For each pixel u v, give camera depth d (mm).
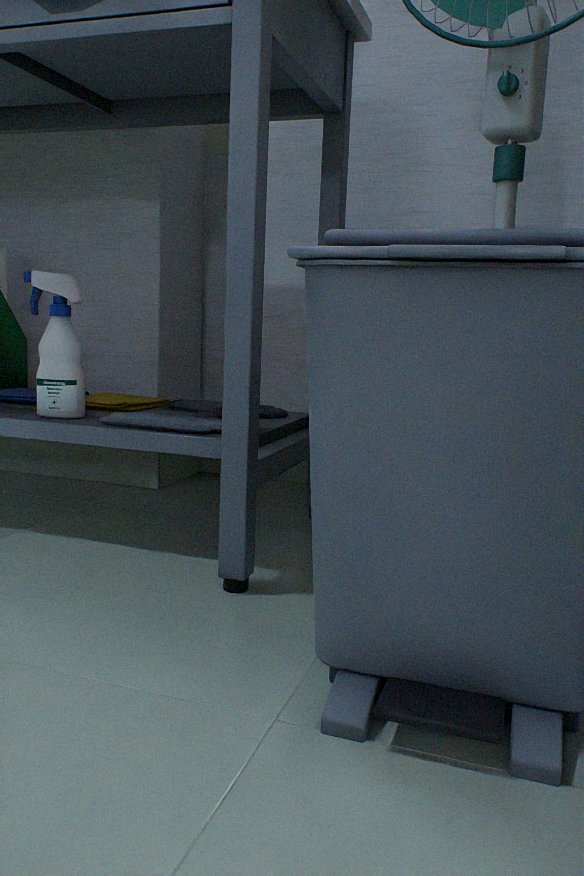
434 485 654
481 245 577
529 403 614
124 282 1546
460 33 1464
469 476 642
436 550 665
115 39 972
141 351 1554
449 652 679
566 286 588
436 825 557
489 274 605
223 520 991
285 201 1625
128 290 1545
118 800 571
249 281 933
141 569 1085
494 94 1092
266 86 917
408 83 1508
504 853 530
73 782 590
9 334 1509
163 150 1489
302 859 516
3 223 1623
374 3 1509
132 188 1511
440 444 645
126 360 1569
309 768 621
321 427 680
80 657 803
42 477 1649
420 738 672
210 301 1715
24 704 703
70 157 1547
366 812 568
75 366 1187
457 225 1514
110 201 1531
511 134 1092
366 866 512
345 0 1138
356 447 671
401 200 1544
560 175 1440
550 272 590
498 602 655
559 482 618
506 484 633
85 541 1205
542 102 1101
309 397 692
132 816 553
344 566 697
